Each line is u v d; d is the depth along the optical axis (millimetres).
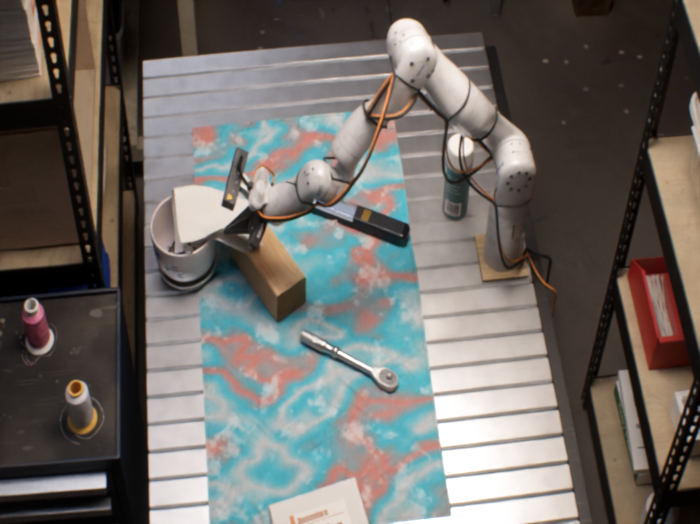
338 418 3007
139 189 4477
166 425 2990
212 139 3437
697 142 3035
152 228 3127
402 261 3242
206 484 2913
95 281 3201
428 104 2797
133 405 3300
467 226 3303
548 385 3063
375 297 3184
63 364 3038
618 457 3850
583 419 4035
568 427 3008
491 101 3525
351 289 3195
